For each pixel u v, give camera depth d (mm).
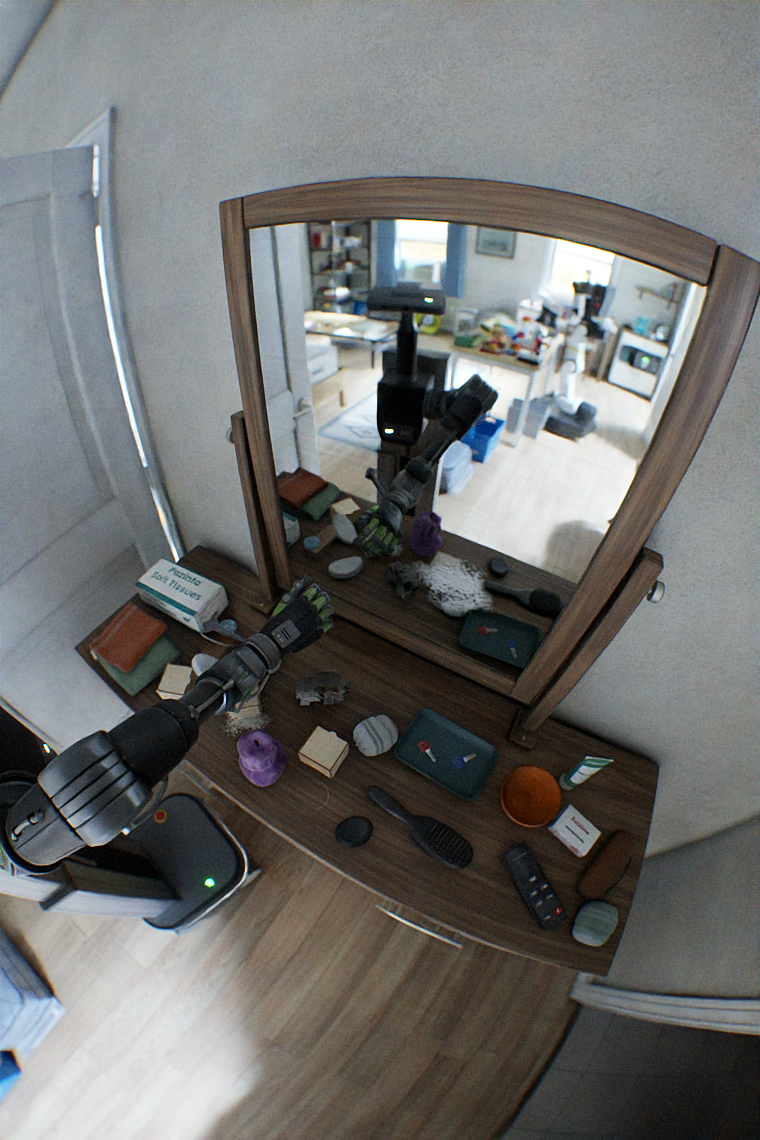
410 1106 496
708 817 743
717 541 418
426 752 727
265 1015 760
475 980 897
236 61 226
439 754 726
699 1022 292
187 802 1111
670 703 616
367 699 810
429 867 571
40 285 516
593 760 592
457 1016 793
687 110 119
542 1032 703
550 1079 526
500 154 268
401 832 616
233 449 810
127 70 224
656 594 438
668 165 186
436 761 715
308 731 748
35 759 422
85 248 557
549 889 517
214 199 438
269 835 1264
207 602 879
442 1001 841
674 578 486
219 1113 383
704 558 442
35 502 754
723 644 490
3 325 487
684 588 484
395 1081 587
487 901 525
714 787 671
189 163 395
